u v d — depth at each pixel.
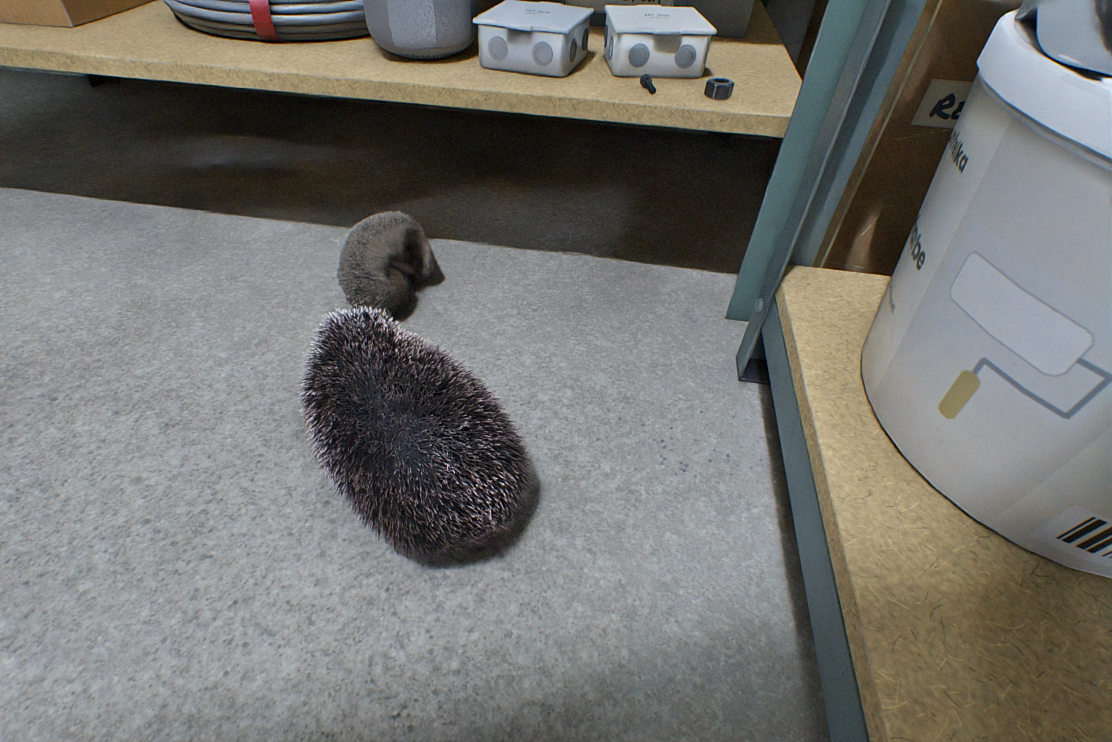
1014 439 0.250
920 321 0.289
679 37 0.484
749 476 0.439
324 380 0.396
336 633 0.345
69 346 0.525
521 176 0.812
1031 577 0.266
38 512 0.399
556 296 0.603
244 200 0.737
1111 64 0.204
